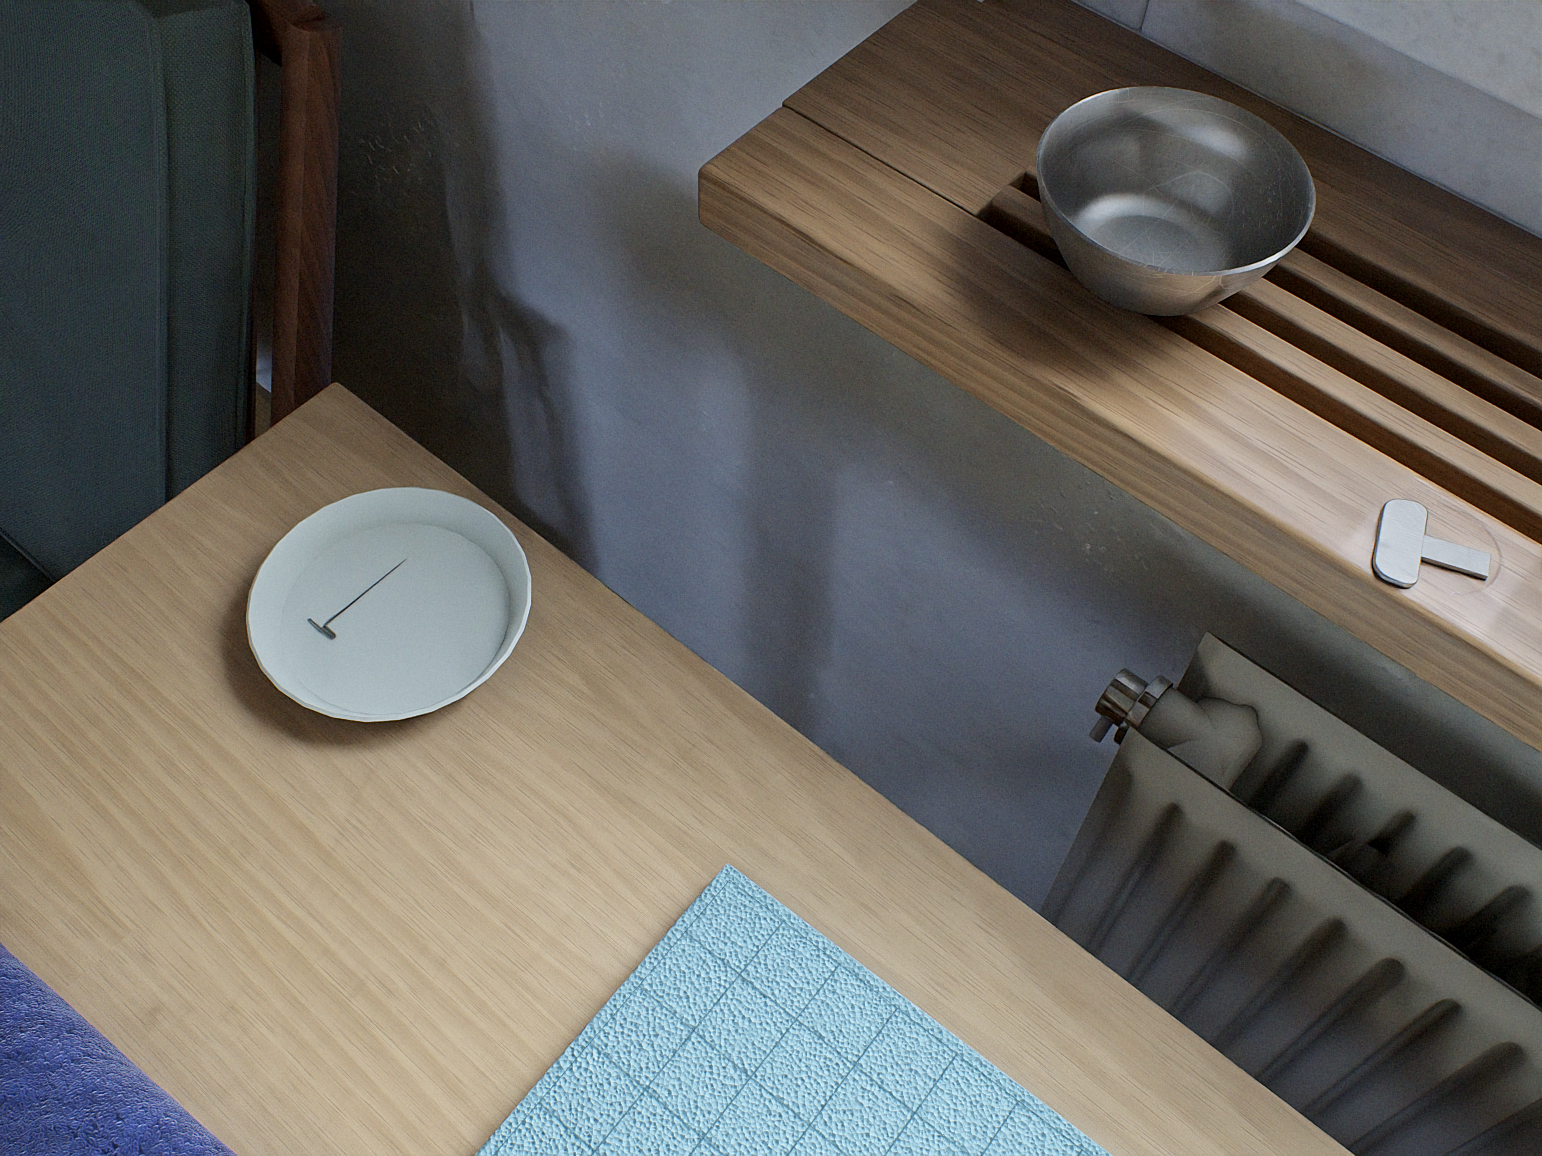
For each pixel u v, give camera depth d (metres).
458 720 0.591
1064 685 0.885
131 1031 0.519
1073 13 0.596
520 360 1.088
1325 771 0.665
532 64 0.836
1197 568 0.736
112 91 0.731
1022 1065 0.524
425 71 0.917
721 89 0.742
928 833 0.572
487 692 0.598
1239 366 0.509
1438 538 0.459
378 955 0.537
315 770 0.576
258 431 1.568
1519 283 0.522
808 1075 0.506
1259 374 0.505
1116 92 0.506
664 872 0.559
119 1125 0.474
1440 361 0.506
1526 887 0.630
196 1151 0.472
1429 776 0.641
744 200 0.533
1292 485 0.468
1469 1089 0.640
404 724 0.589
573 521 1.215
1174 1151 0.510
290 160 0.784
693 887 0.556
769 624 1.097
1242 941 0.690
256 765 0.577
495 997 0.530
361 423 0.672
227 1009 0.525
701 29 0.723
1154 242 0.517
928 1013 0.533
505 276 1.020
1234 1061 0.761
